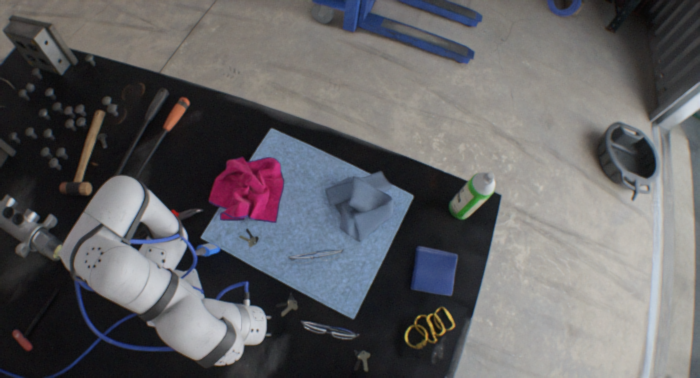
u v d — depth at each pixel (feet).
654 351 5.541
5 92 4.007
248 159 3.605
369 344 3.002
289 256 3.256
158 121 3.776
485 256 3.257
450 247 3.290
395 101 7.419
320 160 3.583
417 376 2.901
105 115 3.822
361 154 3.622
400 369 2.925
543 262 6.217
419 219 3.386
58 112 3.858
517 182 6.786
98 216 1.711
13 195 3.489
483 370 5.588
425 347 2.985
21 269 3.205
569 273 6.133
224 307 2.164
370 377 2.906
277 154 3.608
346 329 3.048
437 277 3.160
